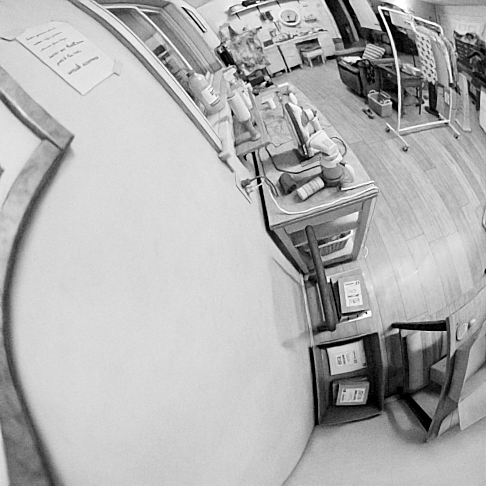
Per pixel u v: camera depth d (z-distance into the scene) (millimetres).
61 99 122
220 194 474
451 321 263
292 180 740
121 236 189
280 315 639
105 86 191
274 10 2097
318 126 673
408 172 1268
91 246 151
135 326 168
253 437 243
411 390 501
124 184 209
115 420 90
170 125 343
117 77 216
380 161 1465
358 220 807
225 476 118
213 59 1153
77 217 143
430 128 1224
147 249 219
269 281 632
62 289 112
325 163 601
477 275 569
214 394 223
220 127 626
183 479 70
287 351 598
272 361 453
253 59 1054
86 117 162
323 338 1136
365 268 1201
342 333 1087
